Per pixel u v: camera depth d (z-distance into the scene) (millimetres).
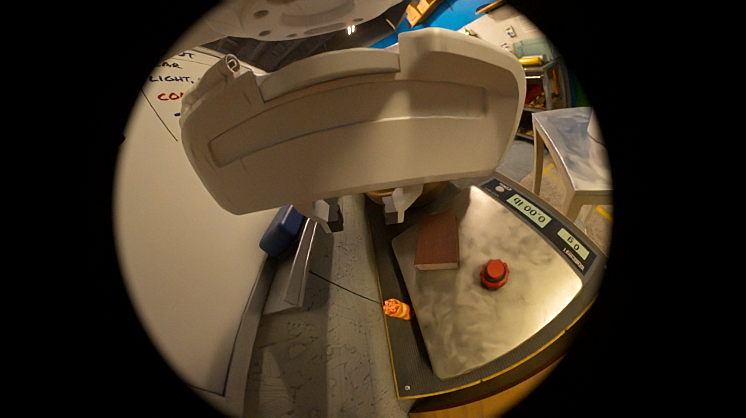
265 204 80
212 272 80
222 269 90
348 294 229
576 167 117
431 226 243
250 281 107
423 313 174
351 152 63
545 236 120
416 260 219
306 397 67
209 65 151
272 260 139
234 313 77
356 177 72
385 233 420
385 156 65
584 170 97
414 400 132
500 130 52
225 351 50
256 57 1326
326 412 62
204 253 81
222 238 104
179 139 85
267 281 119
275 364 77
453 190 353
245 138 52
